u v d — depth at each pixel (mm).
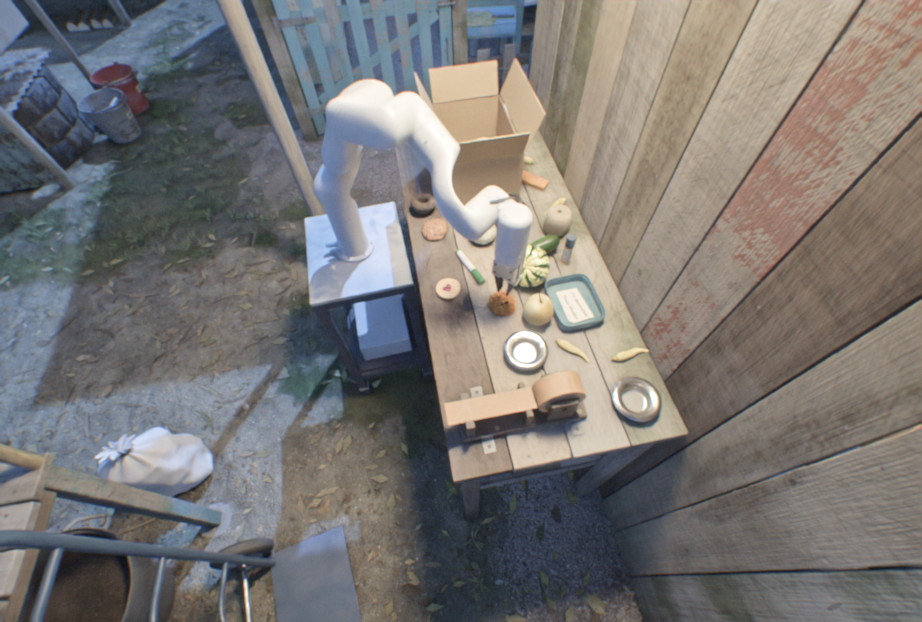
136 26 4033
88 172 2863
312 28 2407
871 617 598
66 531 1369
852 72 498
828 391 601
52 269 2402
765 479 812
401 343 1728
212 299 2251
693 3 723
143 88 3381
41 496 971
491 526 1623
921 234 458
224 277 2330
